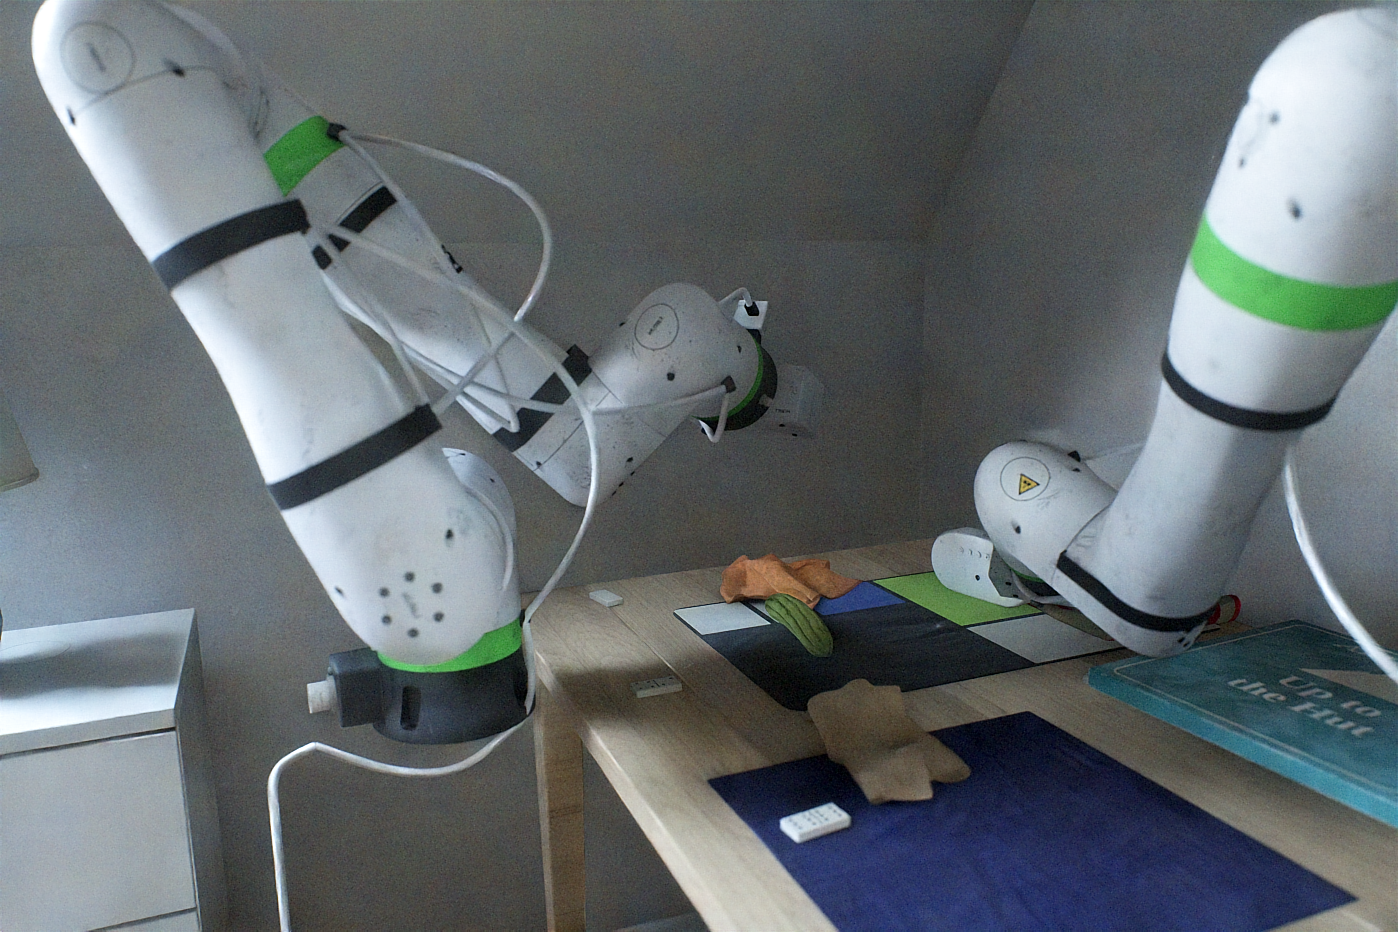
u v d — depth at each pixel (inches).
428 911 64.27
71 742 41.52
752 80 56.67
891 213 67.34
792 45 55.82
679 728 38.15
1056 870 28.76
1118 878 28.34
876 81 59.26
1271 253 24.10
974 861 29.27
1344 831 30.54
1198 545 31.13
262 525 57.04
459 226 57.79
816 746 36.53
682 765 35.31
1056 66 57.45
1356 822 31.01
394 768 37.12
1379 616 42.96
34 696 44.13
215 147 27.47
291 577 58.05
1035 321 60.77
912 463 72.63
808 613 45.87
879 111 60.92
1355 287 23.83
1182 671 37.50
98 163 27.20
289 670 58.81
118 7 26.37
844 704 37.11
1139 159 52.60
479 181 56.06
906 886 28.15
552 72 52.66
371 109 51.14
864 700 37.22
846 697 37.44
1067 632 47.13
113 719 41.97
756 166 61.11
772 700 40.47
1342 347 25.14
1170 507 30.86
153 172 26.89
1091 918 26.63
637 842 69.10
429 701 37.18
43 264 51.26
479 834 64.74
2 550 52.53
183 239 27.36
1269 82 23.00
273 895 60.48
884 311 69.84
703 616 50.15
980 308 65.37
